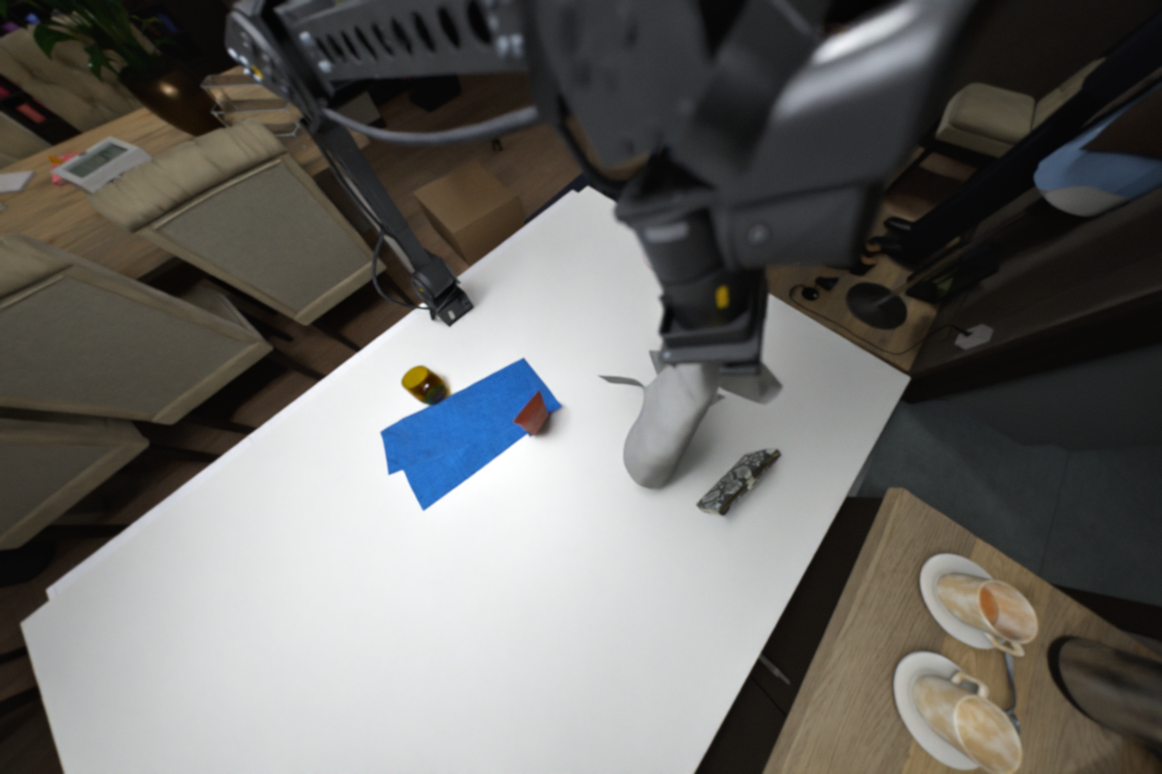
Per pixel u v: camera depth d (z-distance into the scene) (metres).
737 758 0.512
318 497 0.627
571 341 0.758
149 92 0.984
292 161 0.921
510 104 2.557
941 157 2.205
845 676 0.468
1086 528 1.283
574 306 0.798
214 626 0.546
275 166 0.906
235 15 0.231
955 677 0.439
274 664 0.523
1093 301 0.965
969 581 0.466
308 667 0.521
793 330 0.759
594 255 0.864
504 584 0.563
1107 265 1.006
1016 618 0.451
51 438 0.913
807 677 0.486
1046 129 1.155
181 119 1.056
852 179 0.090
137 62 0.961
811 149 0.090
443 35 0.152
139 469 1.445
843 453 0.643
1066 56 1.683
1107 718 0.416
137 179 0.740
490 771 0.469
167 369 1.048
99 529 1.150
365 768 0.473
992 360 1.143
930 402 1.504
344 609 0.552
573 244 0.881
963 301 1.492
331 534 0.600
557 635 0.532
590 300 0.804
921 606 0.500
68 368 0.860
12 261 0.677
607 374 0.722
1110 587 1.203
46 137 1.654
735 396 0.695
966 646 0.479
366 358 0.749
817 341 0.746
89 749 0.486
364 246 1.289
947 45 0.069
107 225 0.988
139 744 0.487
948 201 1.559
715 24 0.111
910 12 0.076
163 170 0.759
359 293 1.823
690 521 0.598
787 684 0.522
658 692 0.501
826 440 0.654
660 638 0.528
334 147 0.374
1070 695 0.444
